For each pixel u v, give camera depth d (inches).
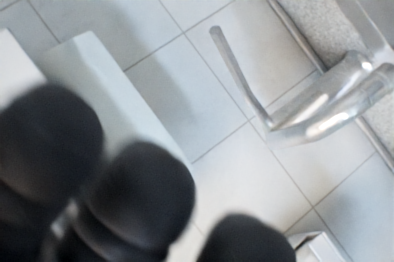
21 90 2.02
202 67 31.87
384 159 33.99
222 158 31.12
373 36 29.39
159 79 30.97
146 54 31.04
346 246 32.27
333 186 32.80
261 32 33.44
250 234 2.53
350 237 32.46
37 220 1.98
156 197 2.32
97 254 2.37
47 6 29.93
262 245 2.49
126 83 27.63
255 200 31.20
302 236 29.63
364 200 33.22
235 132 31.66
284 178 31.98
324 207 32.36
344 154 33.44
